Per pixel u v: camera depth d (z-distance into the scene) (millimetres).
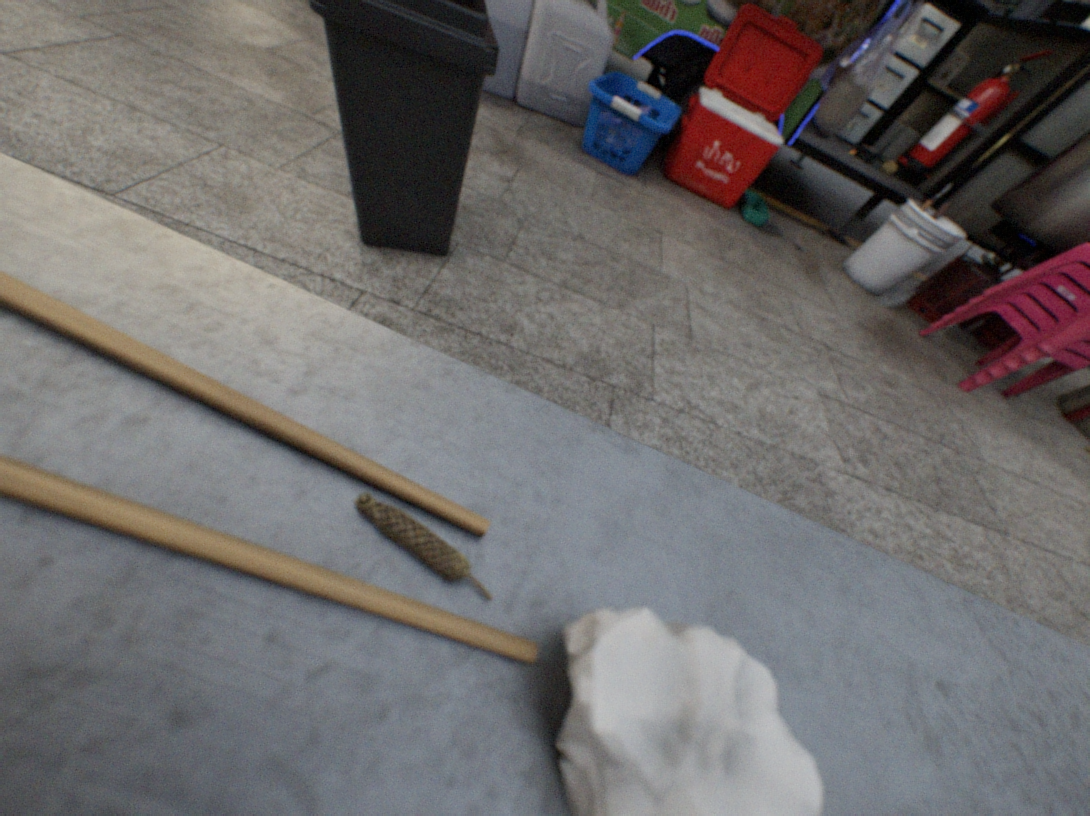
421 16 564
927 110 2197
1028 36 1783
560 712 80
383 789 65
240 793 60
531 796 71
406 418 106
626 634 68
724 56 1663
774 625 108
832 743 95
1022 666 132
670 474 127
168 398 89
